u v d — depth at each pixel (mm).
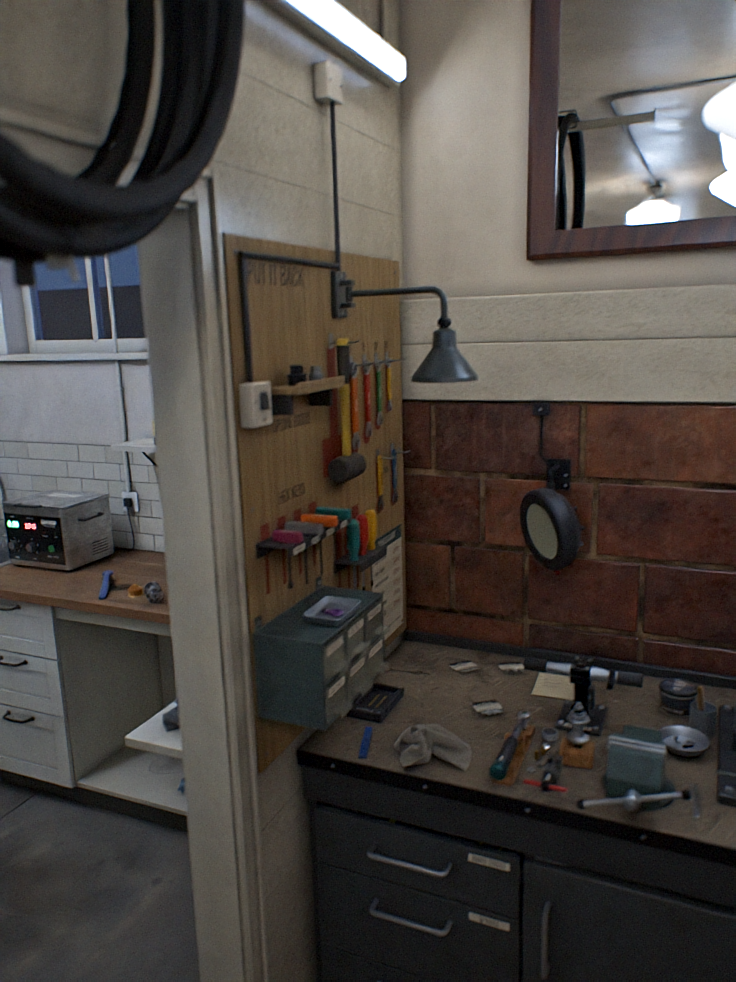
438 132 2040
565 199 1936
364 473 1941
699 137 1793
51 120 1016
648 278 1906
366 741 1737
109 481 3399
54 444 3487
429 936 1690
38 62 993
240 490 1439
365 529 1836
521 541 2112
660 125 1820
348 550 1880
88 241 852
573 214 1935
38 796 3181
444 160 2049
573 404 1988
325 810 1741
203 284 1299
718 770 1568
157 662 3467
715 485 1892
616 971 1523
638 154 1851
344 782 1699
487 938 1630
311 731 1802
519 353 2006
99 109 1091
